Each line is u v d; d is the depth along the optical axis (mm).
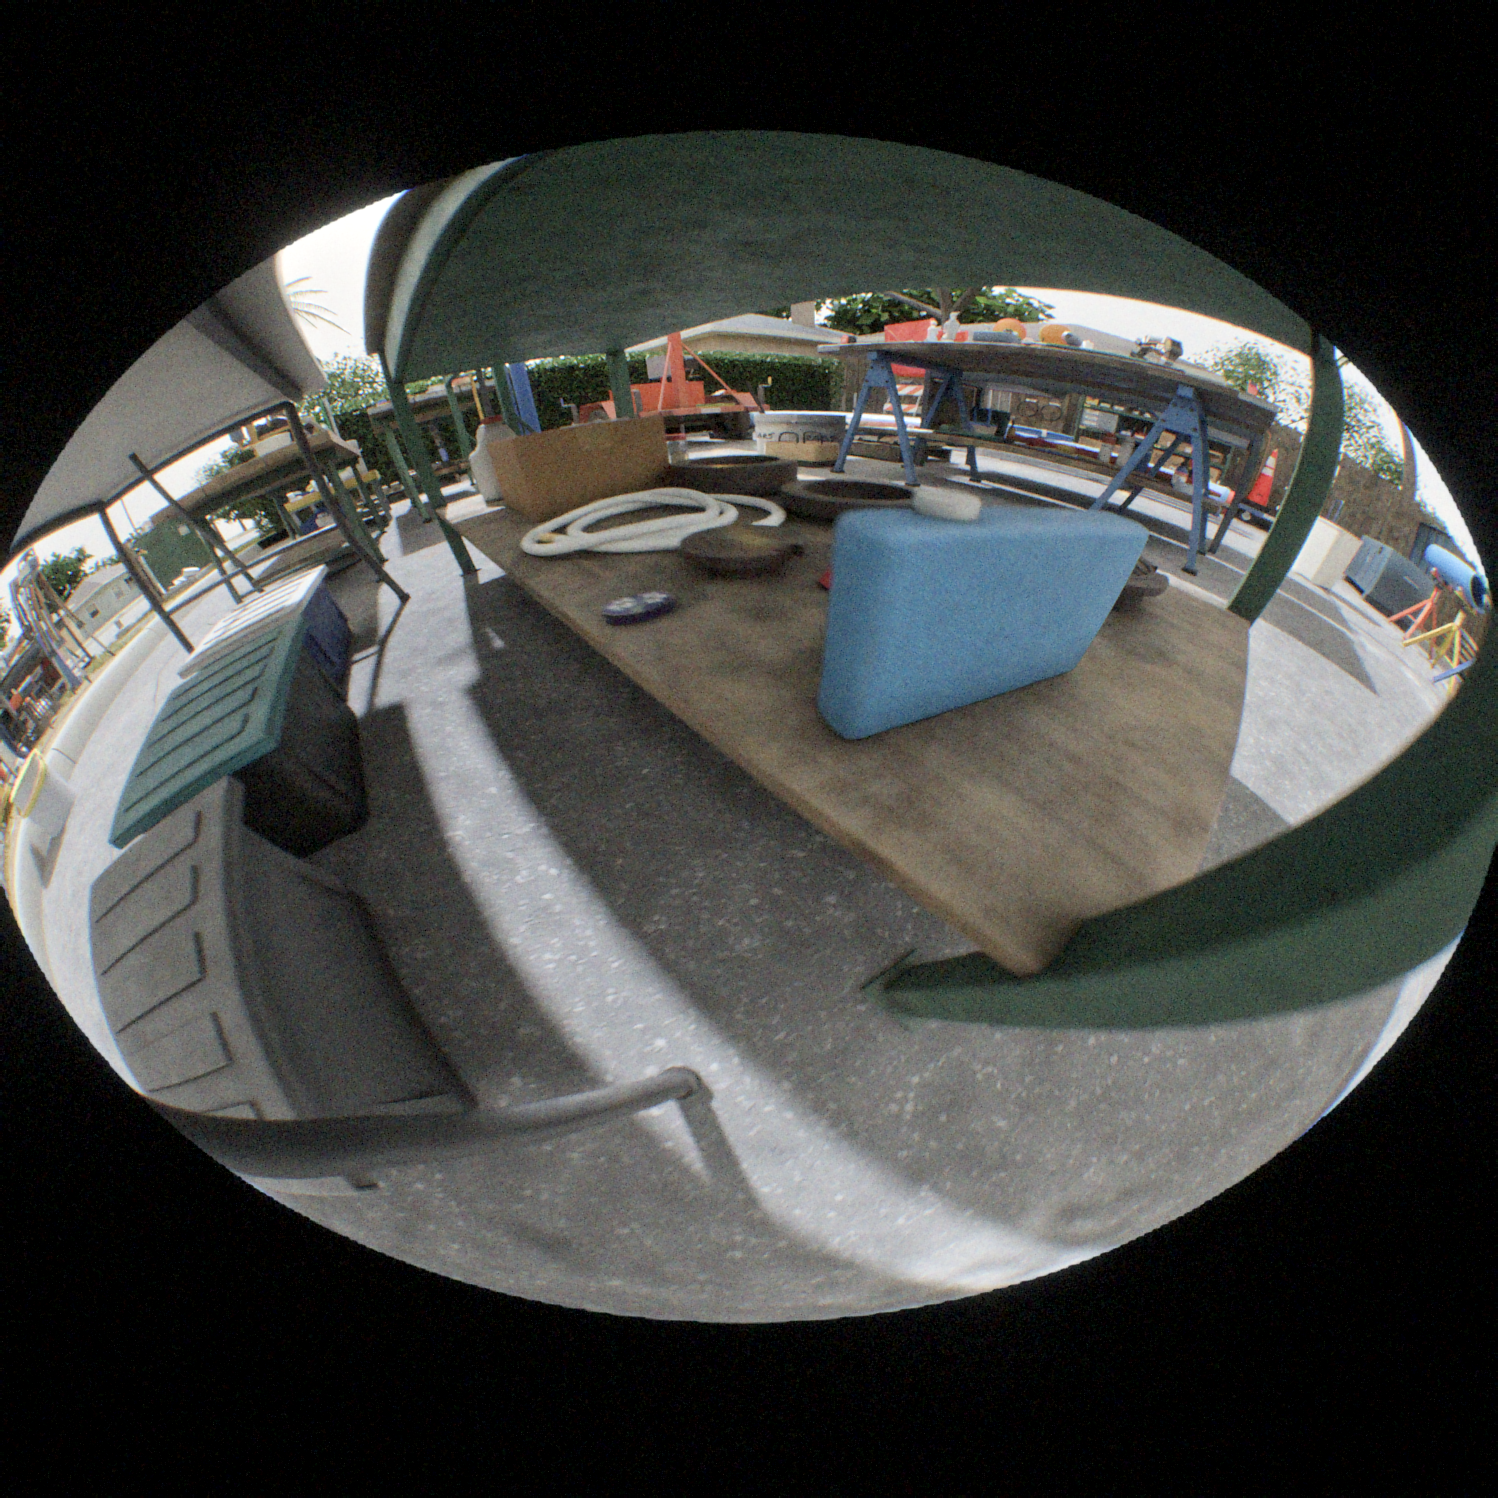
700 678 240
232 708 291
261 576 871
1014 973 127
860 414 1533
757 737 205
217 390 182
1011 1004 131
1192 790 161
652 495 525
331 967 213
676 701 229
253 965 131
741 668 245
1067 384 1210
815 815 180
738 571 333
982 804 169
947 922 146
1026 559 133
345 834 406
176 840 169
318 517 1381
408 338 303
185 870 153
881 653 150
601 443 496
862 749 196
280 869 243
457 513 734
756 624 281
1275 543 231
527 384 879
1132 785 168
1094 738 193
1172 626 284
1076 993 94
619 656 263
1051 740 194
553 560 407
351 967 237
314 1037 135
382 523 1969
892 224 119
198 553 2252
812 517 463
